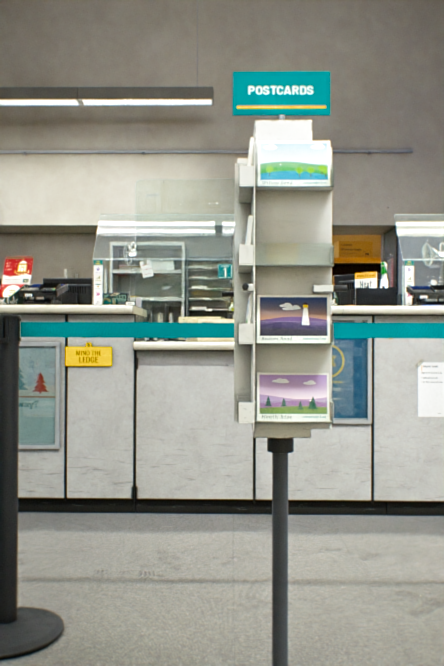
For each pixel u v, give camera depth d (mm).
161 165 6642
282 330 1399
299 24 6632
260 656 1899
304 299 1406
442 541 2995
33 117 6672
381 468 3399
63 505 3467
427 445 3396
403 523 3288
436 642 1991
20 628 1989
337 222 6603
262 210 1418
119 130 6654
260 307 1406
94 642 1983
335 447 3404
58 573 2566
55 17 6679
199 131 6639
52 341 3437
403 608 2243
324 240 1414
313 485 3404
